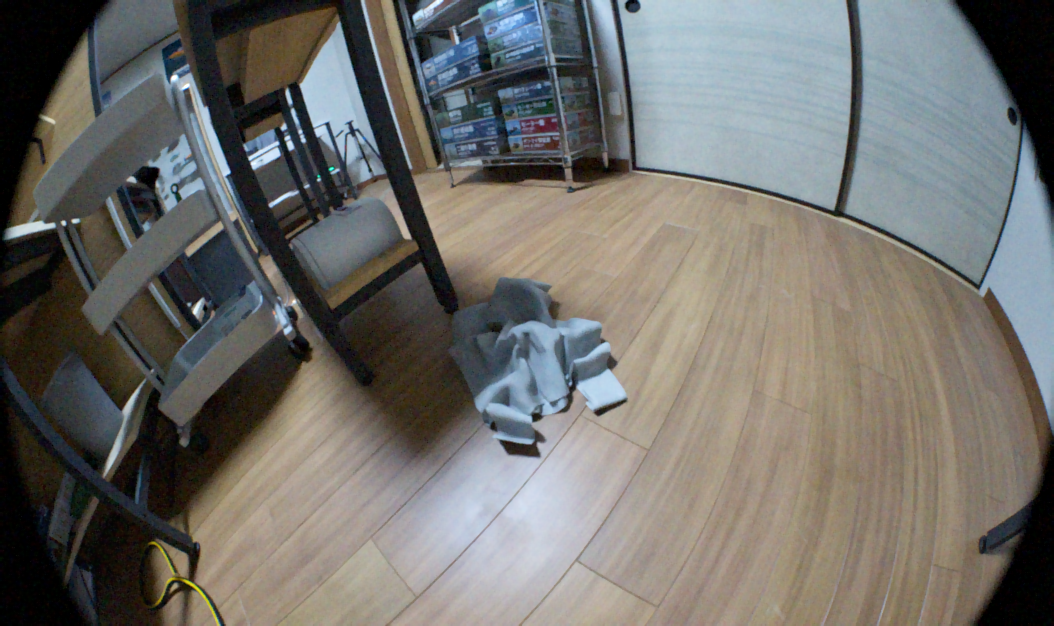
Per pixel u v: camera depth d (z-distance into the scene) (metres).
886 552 0.109
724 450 0.297
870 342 0.321
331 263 0.408
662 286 0.541
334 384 0.504
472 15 0.869
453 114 1.108
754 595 0.166
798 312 0.419
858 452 0.219
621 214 0.812
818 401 0.294
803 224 0.647
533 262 0.686
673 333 0.451
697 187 0.924
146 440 0.245
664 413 0.355
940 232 0.321
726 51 0.578
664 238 0.675
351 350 0.443
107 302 0.158
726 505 0.249
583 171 1.230
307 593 0.218
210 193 0.351
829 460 0.233
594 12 0.711
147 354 0.318
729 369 0.377
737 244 0.610
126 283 0.194
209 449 0.408
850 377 0.296
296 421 0.446
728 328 0.433
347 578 0.242
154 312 0.391
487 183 1.341
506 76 1.102
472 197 1.200
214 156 1.191
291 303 0.843
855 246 0.528
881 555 0.111
